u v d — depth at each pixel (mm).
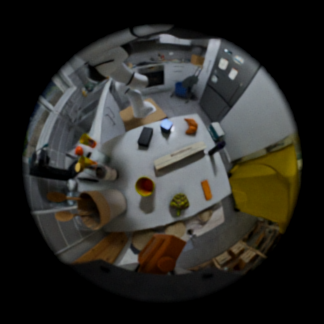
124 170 463
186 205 334
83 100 719
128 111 716
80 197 220
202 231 487
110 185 446
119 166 469
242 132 833
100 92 714
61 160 447
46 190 197
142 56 820
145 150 485
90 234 251
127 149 489
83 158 382
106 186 445
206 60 612
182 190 435
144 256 93
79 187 442
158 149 484
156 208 418
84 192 213
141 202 426
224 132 1232
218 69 538
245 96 478
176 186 440
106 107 711
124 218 405
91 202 292
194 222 509
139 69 943
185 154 422
